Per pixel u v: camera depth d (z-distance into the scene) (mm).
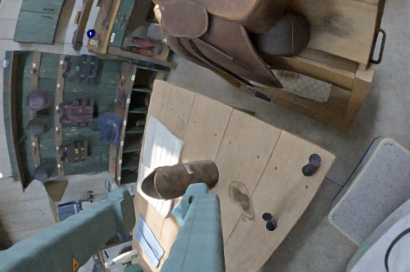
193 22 377
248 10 223
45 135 1537
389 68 650
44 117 1459
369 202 602
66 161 1763
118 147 2009
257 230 455
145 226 915
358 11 185
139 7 1665
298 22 251
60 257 71
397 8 501
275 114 1202
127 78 1765
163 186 395
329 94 805
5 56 861
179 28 425
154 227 854
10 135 1083
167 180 405
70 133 1776
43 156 1592
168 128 700
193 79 1733
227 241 532
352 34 222
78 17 1218
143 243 967
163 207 724
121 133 1912
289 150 391
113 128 2035
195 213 128
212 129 545
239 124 479
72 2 1125
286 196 399
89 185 2260
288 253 1151
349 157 879
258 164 448
